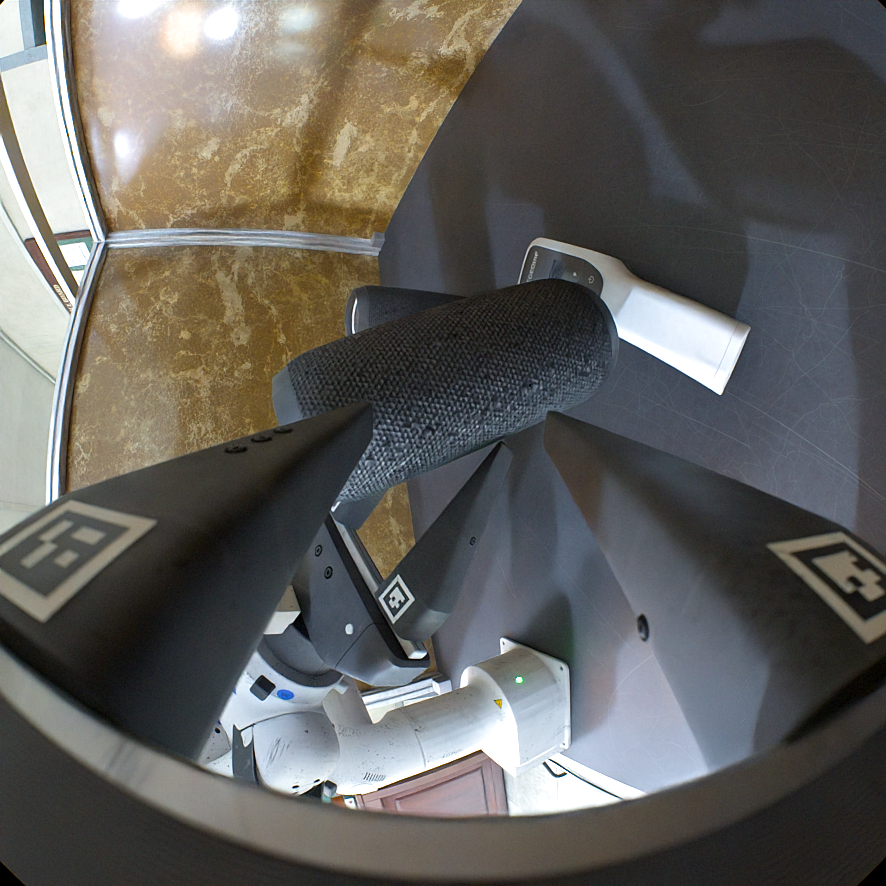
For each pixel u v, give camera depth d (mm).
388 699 583
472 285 504
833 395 145
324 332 765
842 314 133
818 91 92
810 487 160
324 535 229
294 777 158
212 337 654
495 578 483
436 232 594
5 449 1389
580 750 322
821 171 118
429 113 530
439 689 599
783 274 165
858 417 130
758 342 190
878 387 117
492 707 341
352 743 279
